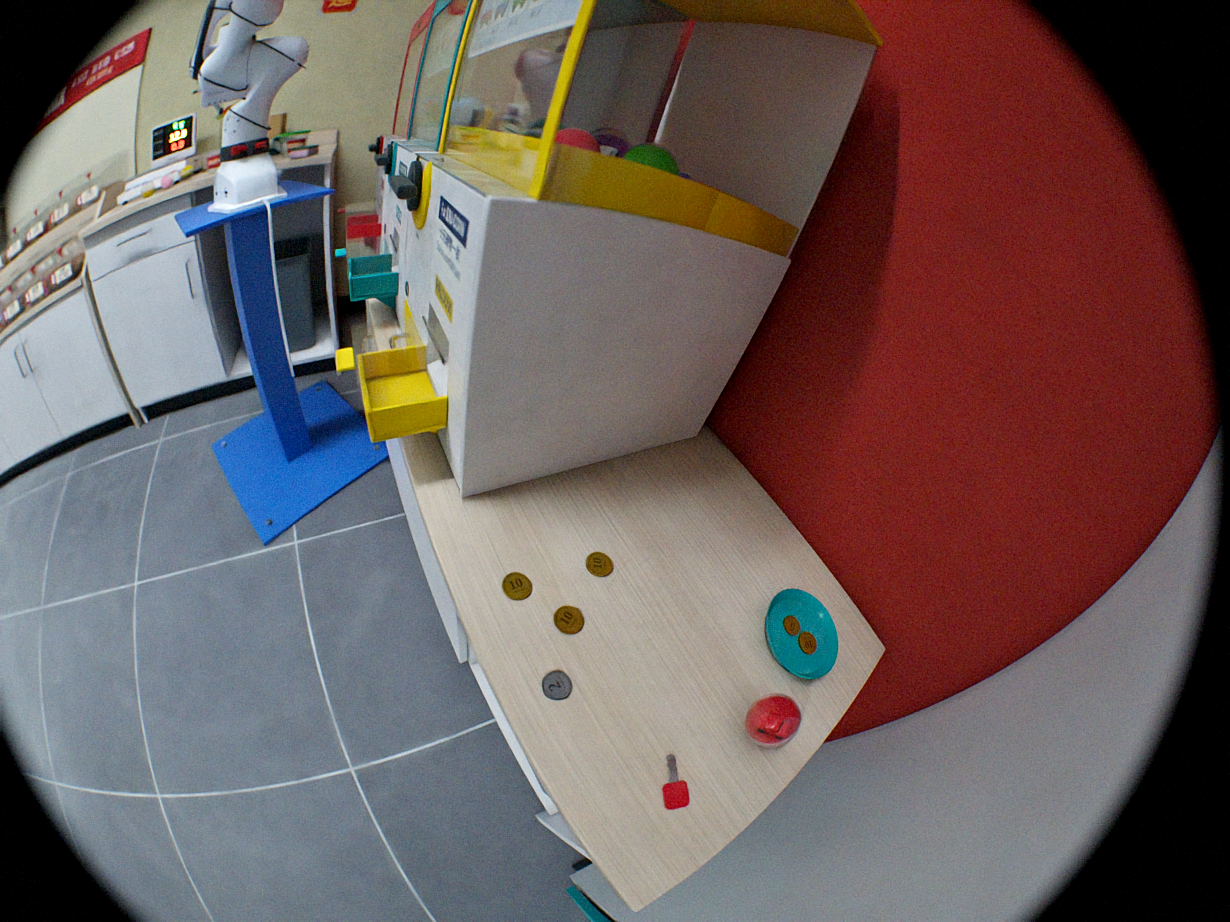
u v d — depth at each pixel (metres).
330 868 0.385
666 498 0.490
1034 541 0.220
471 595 0.341
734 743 0.293
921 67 0.157
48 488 0.474
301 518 0.934
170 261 0.638
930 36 0.114
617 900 0.330
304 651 0.711
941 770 0.201
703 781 0.263
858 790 0.293
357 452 1.133
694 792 0.255
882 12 0.139
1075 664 0.117
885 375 0.366
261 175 0.449
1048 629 0.191
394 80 0.958
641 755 0.274
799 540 0.500
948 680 0.312
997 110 0.111
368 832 0.485
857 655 0.385
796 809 0.352
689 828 0.230
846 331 0.396
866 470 0.413
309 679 0.673
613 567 0.402
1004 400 0.242
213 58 0.189
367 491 1.066
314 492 0.991
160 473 0.815
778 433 0.520
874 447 0.398
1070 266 0.125
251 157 0.424
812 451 0.478
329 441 1.128
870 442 0.401
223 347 0.997
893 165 0.264
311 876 0.349
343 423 1.195
